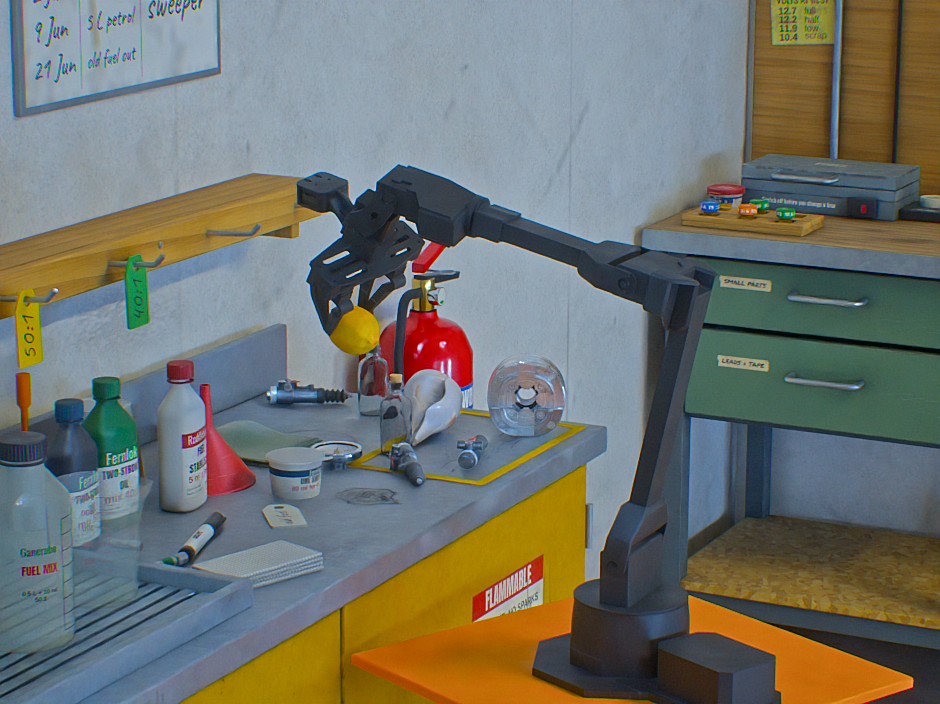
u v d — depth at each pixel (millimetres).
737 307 4784
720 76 5111
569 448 3353
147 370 3412
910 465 5262
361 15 3814
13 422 3161
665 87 4869
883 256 4599
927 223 4846
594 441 3420
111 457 2971
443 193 2846
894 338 4664
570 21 4462
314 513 3069
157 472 3231
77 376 3271
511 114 4297
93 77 3213
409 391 3393
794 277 4723
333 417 3488
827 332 4717
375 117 3886
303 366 3776
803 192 4924
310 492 3129
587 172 4594
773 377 4782
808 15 5135
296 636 2814
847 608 4821
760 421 4812
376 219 2886
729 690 2707
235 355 3527
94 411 2975
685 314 2731
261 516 3057
